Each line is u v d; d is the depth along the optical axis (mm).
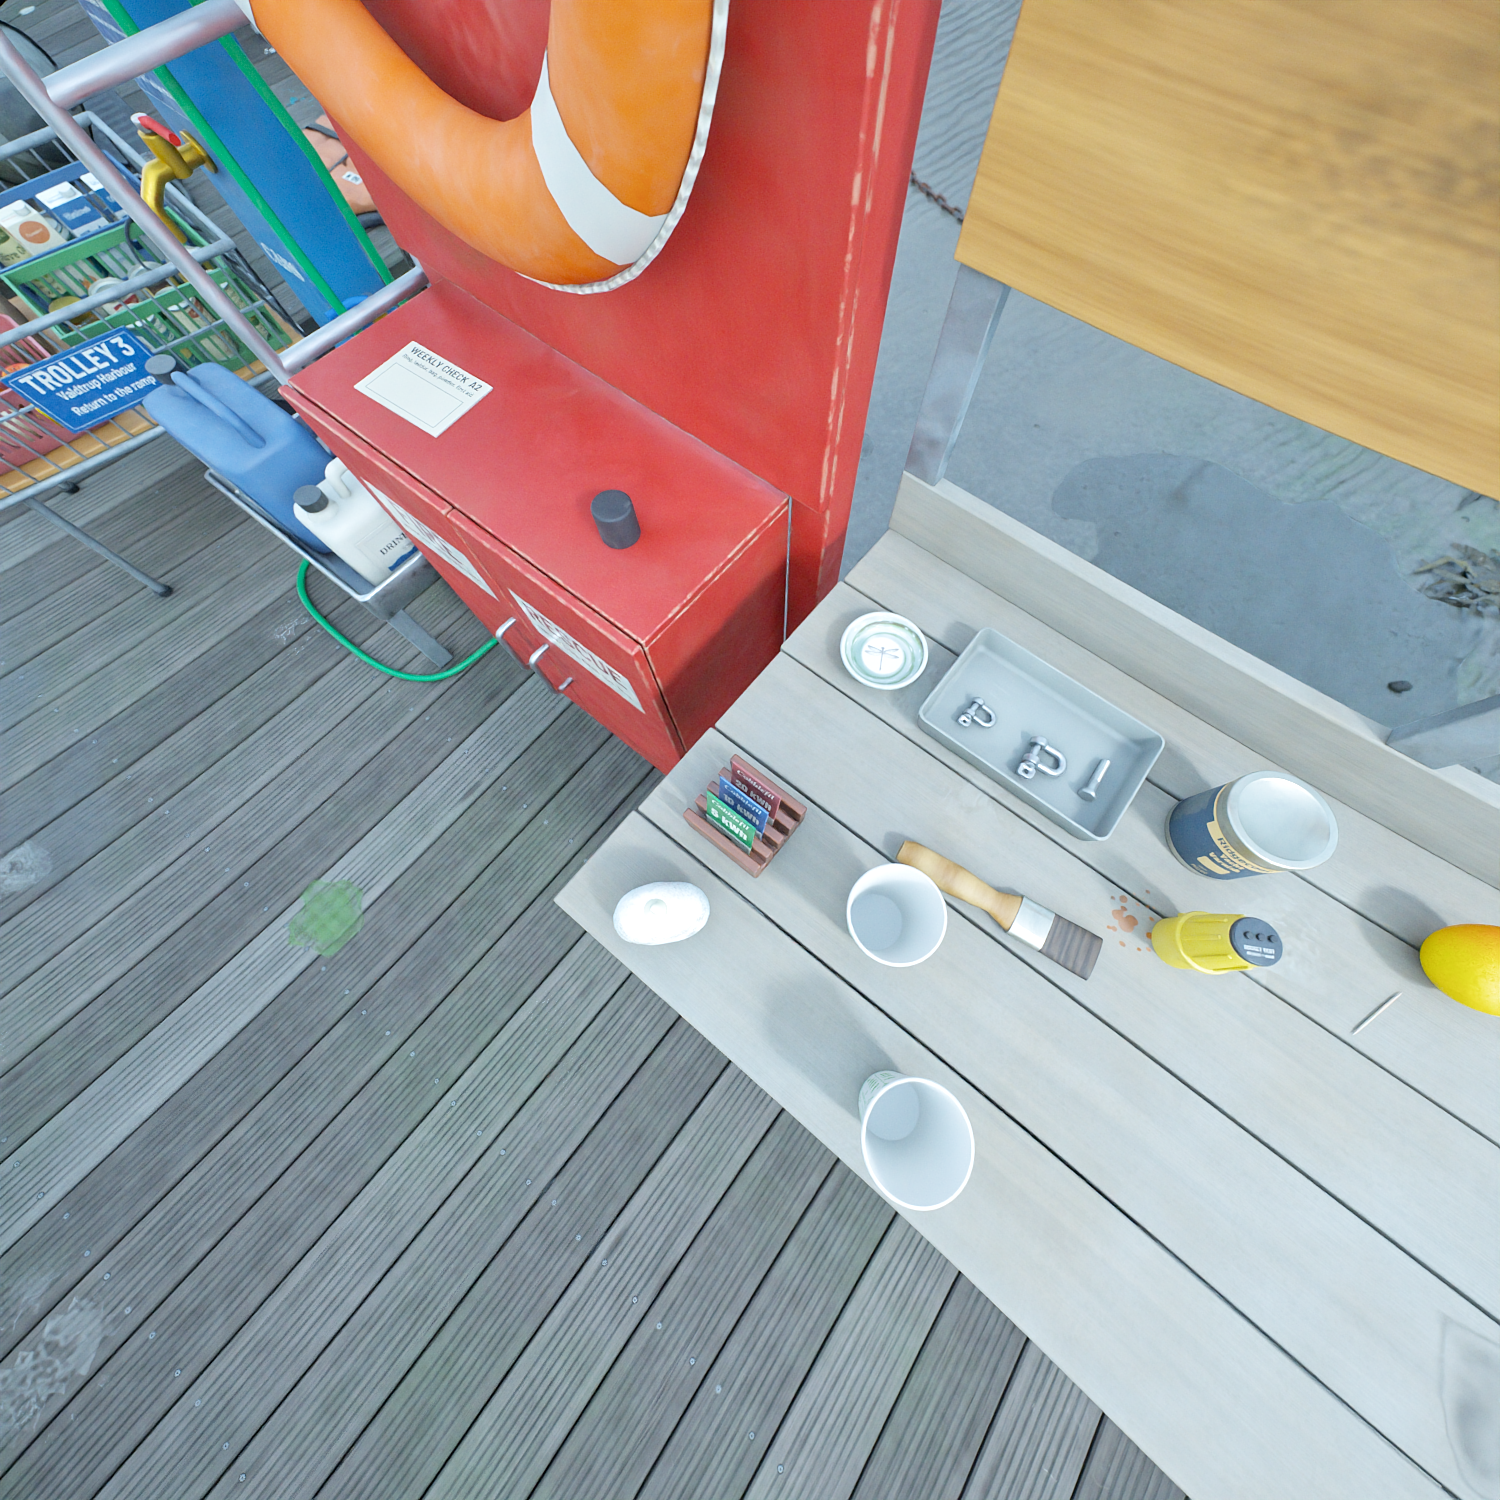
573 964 1352
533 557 720
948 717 636
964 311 475
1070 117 349
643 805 606
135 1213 1203
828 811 607
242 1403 1112
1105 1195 511
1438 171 291
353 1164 1224
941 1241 483
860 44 360
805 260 477
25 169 1648
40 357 1416
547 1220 1190
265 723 1558
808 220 452
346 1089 1267
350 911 1389
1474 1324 475
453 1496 1070
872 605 688
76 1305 1160
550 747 1529
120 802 1478
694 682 875
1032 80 348
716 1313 1143
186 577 1699
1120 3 312
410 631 1449
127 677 1592
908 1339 1132
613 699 1000
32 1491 1076
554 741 1535
